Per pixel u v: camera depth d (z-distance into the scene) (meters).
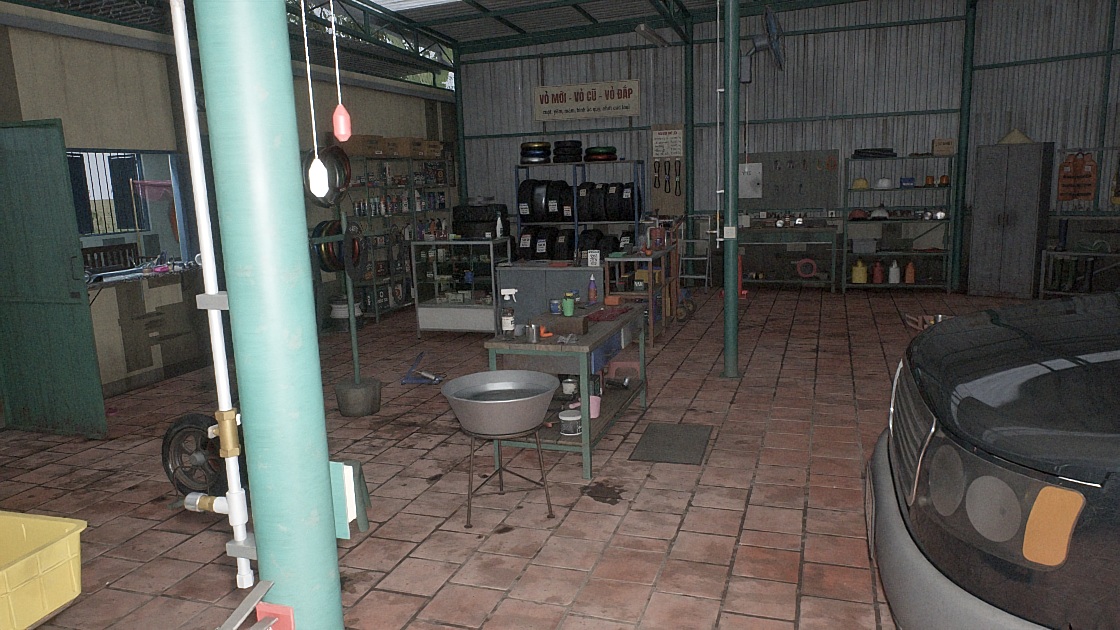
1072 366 1.933
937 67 9.790
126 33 6.297
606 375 6.363
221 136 0.979
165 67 6.667
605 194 11.063
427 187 10.583
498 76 11.635
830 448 4.538
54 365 5.208
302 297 1.044
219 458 3.962
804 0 10.057
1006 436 1.690
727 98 5.798
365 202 8.910
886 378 5.984
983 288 9.433
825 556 3.283
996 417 1.765
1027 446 1.636
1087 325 2.242
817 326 8.027
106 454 4.883
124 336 6.341
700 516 3.703
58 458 4.843
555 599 3.022
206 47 0.964
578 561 3.312
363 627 2.879
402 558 3.398
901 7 9.814
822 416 5.124
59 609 1.477
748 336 7.663
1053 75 9.079
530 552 3.406
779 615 2.862
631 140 11.186
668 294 8.545
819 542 3.408
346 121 1.009
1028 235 9.012
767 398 5.568
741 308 9.229
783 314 8.754
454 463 4.507
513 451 4.670
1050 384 1.862
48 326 5.161
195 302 7.038
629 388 5.217
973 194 9.352
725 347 6.148
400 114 10.289
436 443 4.861
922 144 9.995
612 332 4.485
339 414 5.547
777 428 4.918
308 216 8.526
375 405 5.519
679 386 5.961
